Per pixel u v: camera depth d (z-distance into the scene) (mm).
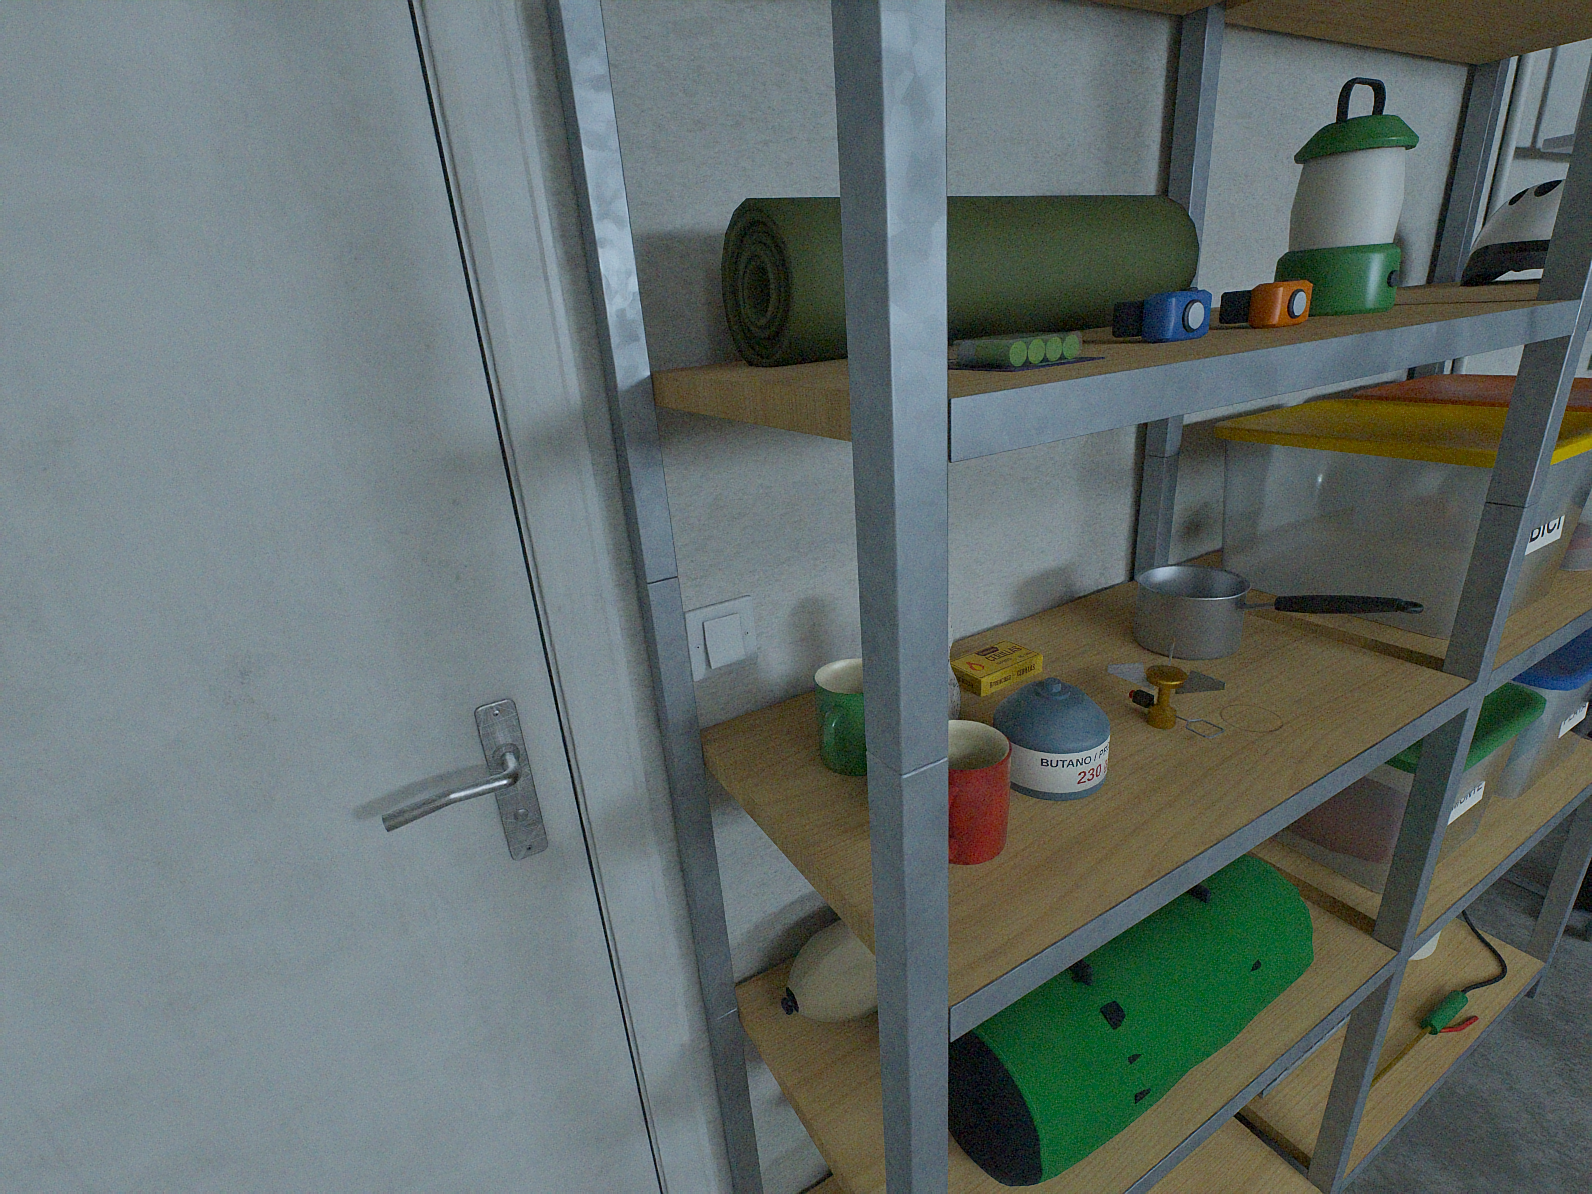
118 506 580
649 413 715
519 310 668
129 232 540
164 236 550
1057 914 580
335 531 657
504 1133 925
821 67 751
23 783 597
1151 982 799
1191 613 922
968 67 831
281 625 656
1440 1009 1418
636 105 678
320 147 580
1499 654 898
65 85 504
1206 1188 1196
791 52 732
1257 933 864
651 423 719
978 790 606
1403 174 705
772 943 1058
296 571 651
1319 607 850
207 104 541
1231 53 1019
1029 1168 709
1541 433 749
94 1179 705
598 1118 993
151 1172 729
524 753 795
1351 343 526
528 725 794
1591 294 708
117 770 626
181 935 685
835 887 627
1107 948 833
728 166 733
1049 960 555
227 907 698
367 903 762
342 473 648
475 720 764
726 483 827
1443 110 1303
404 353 645
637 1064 997
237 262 574
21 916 621
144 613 606
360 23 571
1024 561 1094
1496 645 843
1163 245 779
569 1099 960
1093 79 918
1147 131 984
